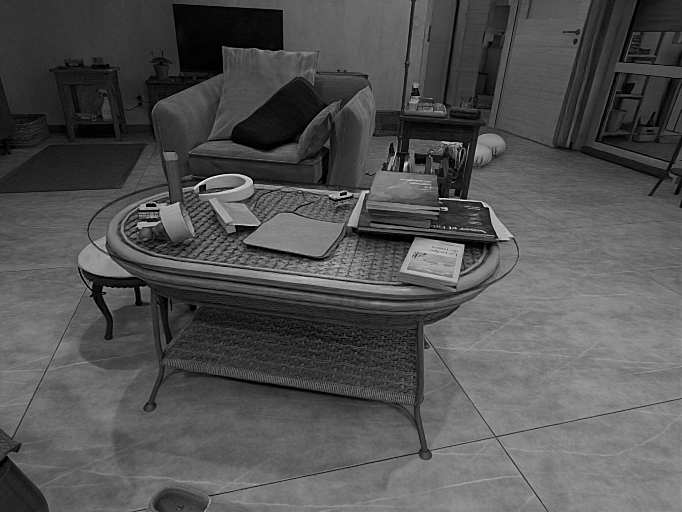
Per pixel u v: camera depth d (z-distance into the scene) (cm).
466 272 90.8
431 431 114.9
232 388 126.0
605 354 146.6
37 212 238.0
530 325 160.1
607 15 385.5
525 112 475.2
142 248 94.4
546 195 300.1
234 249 96.3
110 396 121.4
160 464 103.1
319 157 209.0
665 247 228.5
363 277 88.3
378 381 109.9
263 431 112.8
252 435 111.5
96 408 117.4
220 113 227.3
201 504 91.7
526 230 242.0
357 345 122.3
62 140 388.8
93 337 144.2
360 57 455.7
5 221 225.6
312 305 87.3
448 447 110.6
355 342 123.8
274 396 123.8
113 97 378.6
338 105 206.9
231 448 107.8
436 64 640.6
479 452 109.6
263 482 100.0
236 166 206.0
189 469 102.2
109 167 318.2
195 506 92.5
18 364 131.4
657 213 275.7
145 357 136.4
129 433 110.6
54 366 131.3
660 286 190.4
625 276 197.5
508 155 403.8
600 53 395.6
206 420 115.3
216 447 107.9
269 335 125.2
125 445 107.4
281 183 206.7
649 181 342.4
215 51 399.2
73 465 102.0
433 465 105.7
